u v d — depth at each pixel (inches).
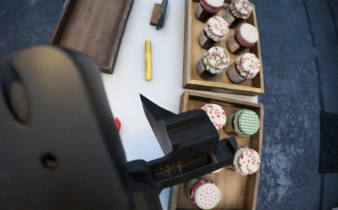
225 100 22.94
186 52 23.82
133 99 23.43
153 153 22.75
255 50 25.89
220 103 24.81
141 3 25.97
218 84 23.14
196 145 4.49
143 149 22.62
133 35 24.87
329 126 64.70
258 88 24.15
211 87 23.59
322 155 61.69
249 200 22.28
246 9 23.73
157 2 26.46
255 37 23.07
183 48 25.83
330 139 63.79
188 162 5.00
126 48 24.38
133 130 22.80
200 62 23.37
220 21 22.47
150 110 6.13
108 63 21.63
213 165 4.80
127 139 22.49
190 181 21.53
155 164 4.45
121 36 23.58
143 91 23.82
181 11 26.89
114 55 22.03
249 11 23.75
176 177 4.60
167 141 5.17
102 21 24.15
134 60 24.30
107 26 24.15
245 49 25.01
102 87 2.08
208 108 20.15
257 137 23.44
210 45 24.70
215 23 22.27
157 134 6.29
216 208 22.62
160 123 5.20
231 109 25.26
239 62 22.66
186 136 4.53
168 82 24.60
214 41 23.60
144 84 24.00
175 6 26.87
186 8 25.72
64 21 22.37
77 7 23.86
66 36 22.90
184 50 25.07
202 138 4.50
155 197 4.02
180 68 25.23
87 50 23.12
